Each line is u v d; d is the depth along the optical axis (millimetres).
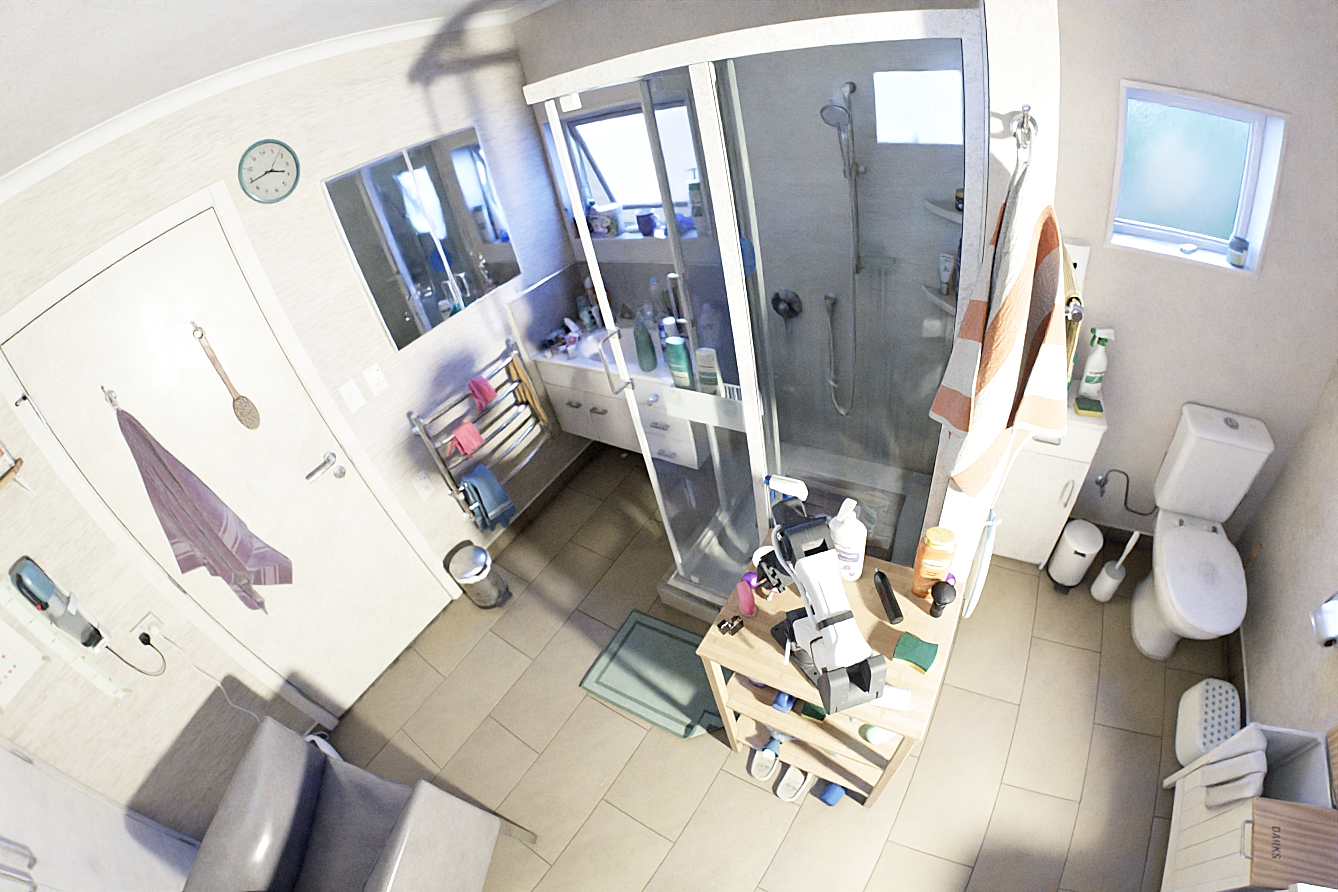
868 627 1048
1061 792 1111
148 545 1132
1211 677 1148
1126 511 1679
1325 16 432
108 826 752
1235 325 1075
